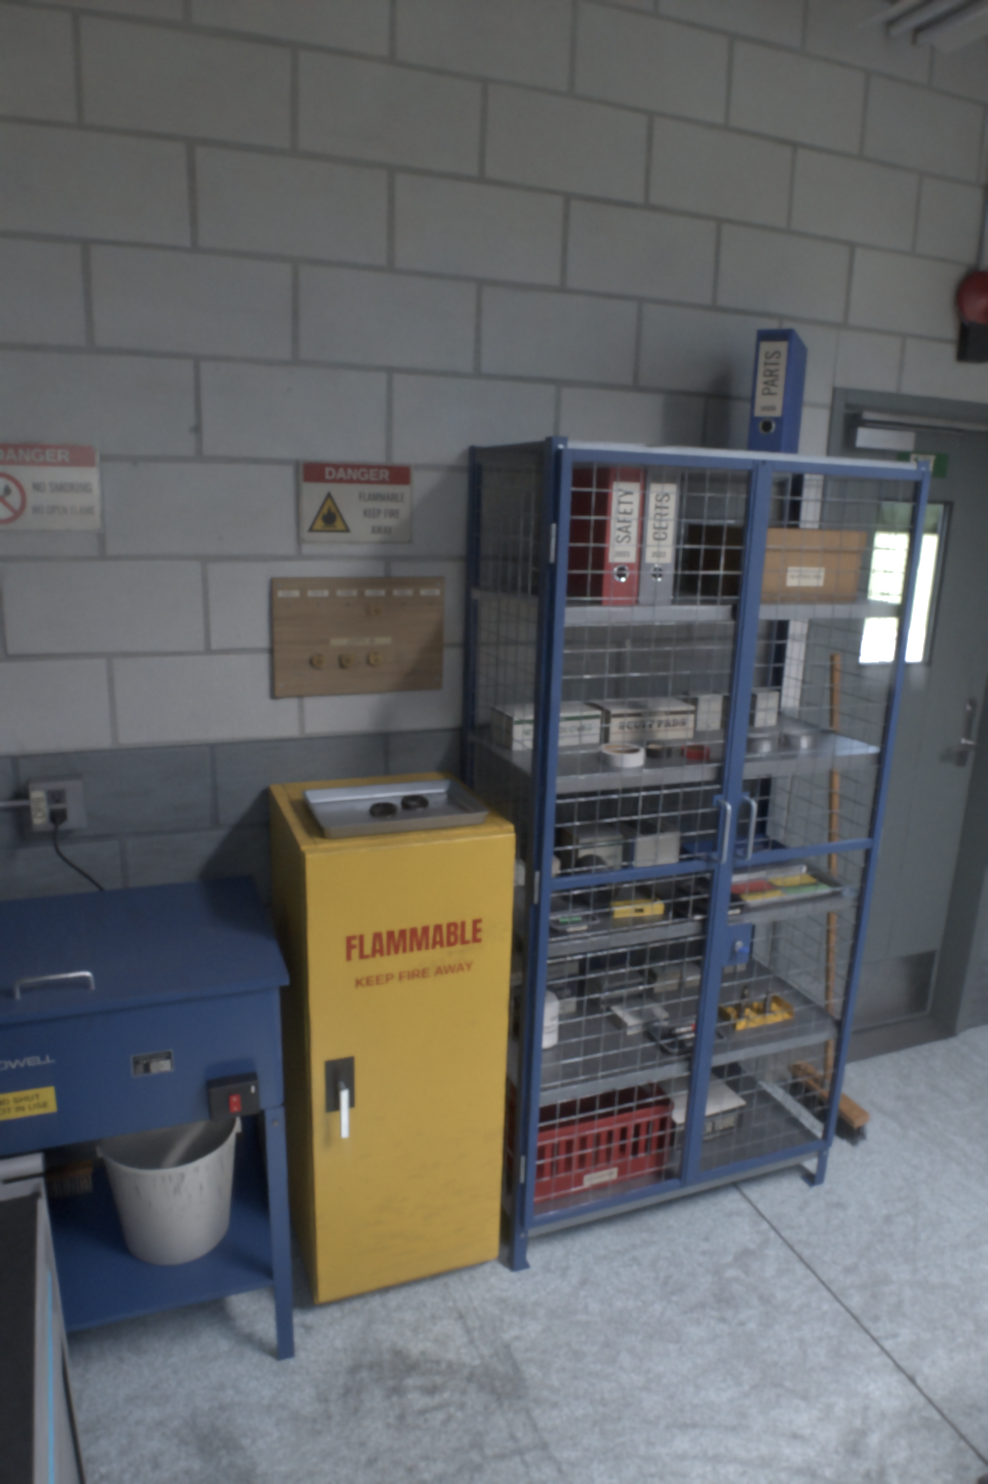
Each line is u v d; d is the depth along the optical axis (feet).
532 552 7.288
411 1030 6.227
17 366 5.757
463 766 7.422
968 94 7.630
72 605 6.220
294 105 5.930
